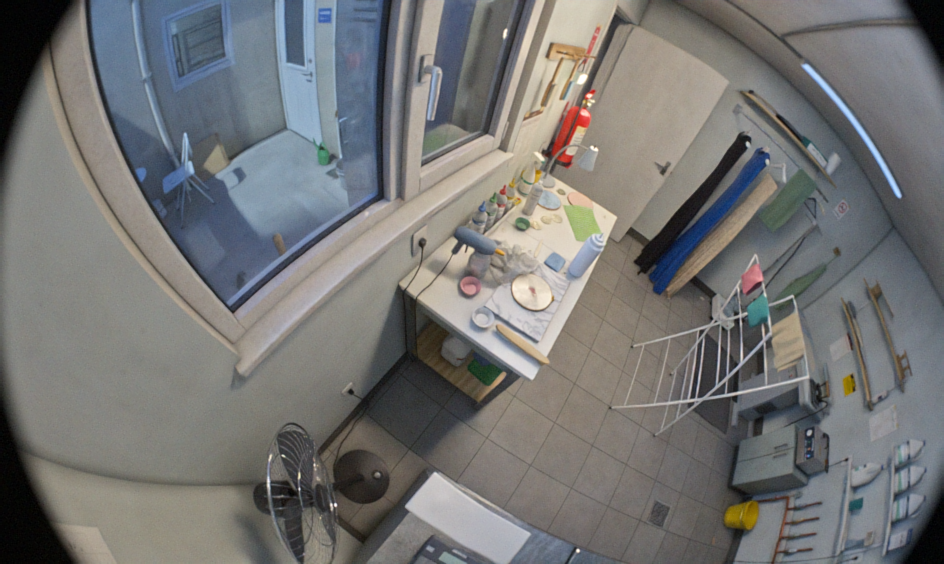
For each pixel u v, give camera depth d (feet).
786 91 3.740
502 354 3.195
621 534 4.224
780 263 6.672
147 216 0.662
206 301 1.233
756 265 3.611
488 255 3.427
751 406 6.046
